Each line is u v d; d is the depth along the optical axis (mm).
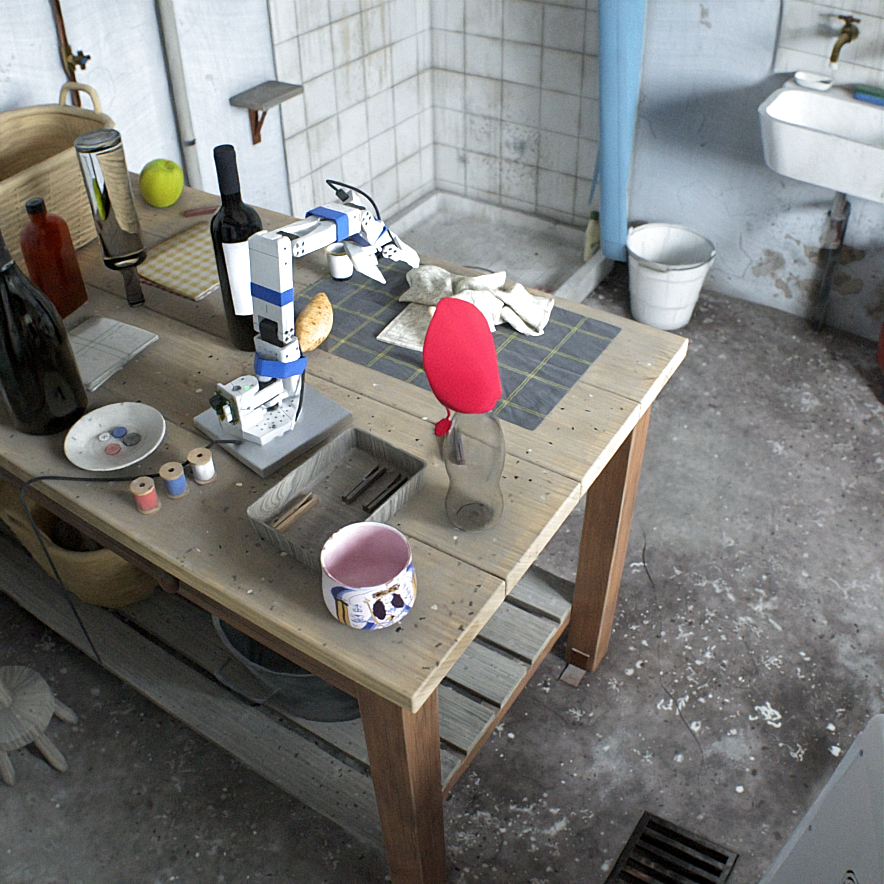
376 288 1508
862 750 932
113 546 1281
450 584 1023
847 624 1962
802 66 2424
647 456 2416
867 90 2298
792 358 2752
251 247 1103
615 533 1598
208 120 2347
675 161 2850
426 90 3155
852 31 2229
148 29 2055
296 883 1536
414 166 3273
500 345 1376
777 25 2404
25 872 1525
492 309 1390
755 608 2011
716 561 2126
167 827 1616
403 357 1356
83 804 1645
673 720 1793
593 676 1885
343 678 1089
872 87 2321
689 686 1856
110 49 1984
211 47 2253
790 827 1593
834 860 956
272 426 1185
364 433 1169
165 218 1736
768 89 2533
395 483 1130
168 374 1337
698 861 1564
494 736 1778
